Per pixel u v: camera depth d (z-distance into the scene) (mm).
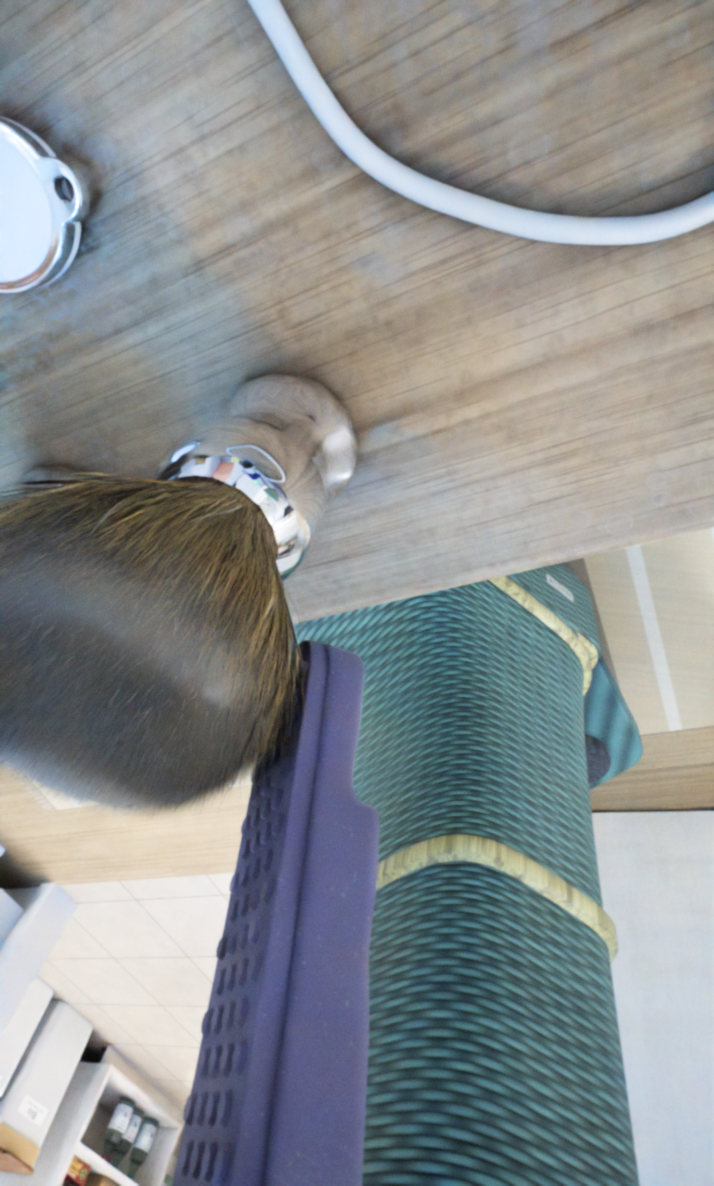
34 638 78
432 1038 420
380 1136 393
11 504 85
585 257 138
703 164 126
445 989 442
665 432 154
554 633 807
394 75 128
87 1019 2615
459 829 548
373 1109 411
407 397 162
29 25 135
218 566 80
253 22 127
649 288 139
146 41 133
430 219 140
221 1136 65
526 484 168
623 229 130
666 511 165
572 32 119
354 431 165
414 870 542
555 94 124
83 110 142
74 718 85
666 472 159
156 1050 2651
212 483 119
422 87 128
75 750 89
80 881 1997
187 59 133
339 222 144
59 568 76
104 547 78
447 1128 376
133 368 172
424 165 135
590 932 533
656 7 115
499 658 719
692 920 1131
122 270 159
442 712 663
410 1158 371
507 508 173
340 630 832
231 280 155
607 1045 467
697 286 137
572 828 609
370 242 145
